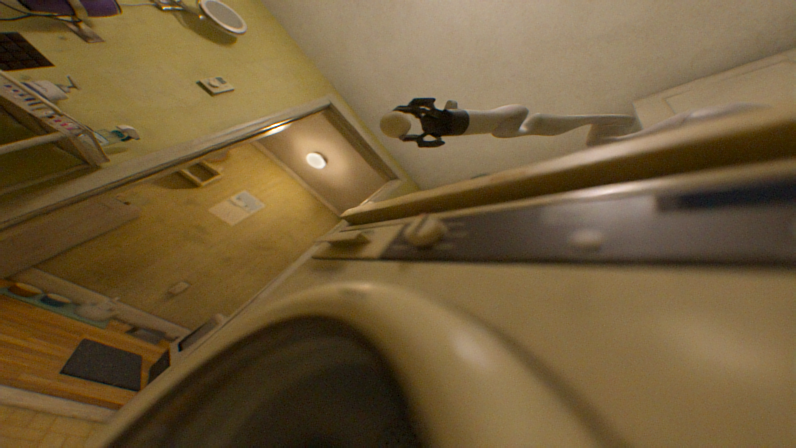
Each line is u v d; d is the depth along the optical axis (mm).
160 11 1049
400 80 1409
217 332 1034
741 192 153
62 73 832
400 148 1829
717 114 453
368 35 1286
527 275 186
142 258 1872
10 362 827
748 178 164
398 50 1284
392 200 473
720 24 807
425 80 1351
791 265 114
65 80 834
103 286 1718
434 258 264
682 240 147
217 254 2199
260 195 2534
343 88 1613
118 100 914
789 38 775
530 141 1381
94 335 1327
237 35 1159
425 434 103
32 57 631
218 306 2141
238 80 1222
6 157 729
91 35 889
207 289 2109
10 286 1383
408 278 260
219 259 2203
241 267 2310
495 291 188
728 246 132
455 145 1608
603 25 916
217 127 1124
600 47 965
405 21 1167
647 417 97
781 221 129
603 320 134
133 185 1002
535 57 1074
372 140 1774
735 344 102
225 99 1167
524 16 984
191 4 1135
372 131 1809
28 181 721
